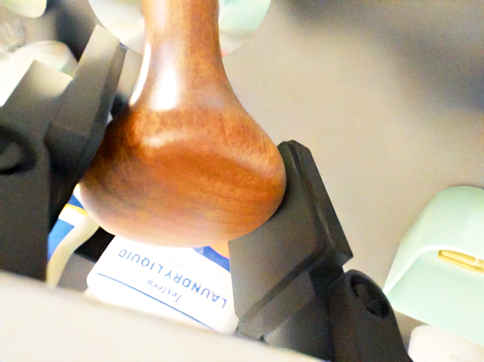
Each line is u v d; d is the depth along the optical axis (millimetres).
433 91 207
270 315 86
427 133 228
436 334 392
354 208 308
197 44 99
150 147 70
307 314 79
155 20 107
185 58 93
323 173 290
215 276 389
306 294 79
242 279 97
